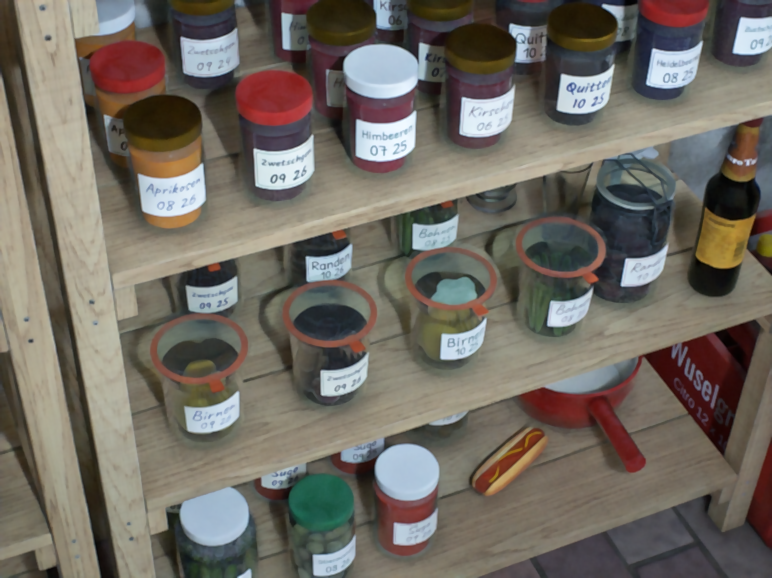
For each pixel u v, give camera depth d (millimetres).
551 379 1709
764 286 1826
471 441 2093
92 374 1385
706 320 1776
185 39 1477
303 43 1540
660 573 2097
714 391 2152
